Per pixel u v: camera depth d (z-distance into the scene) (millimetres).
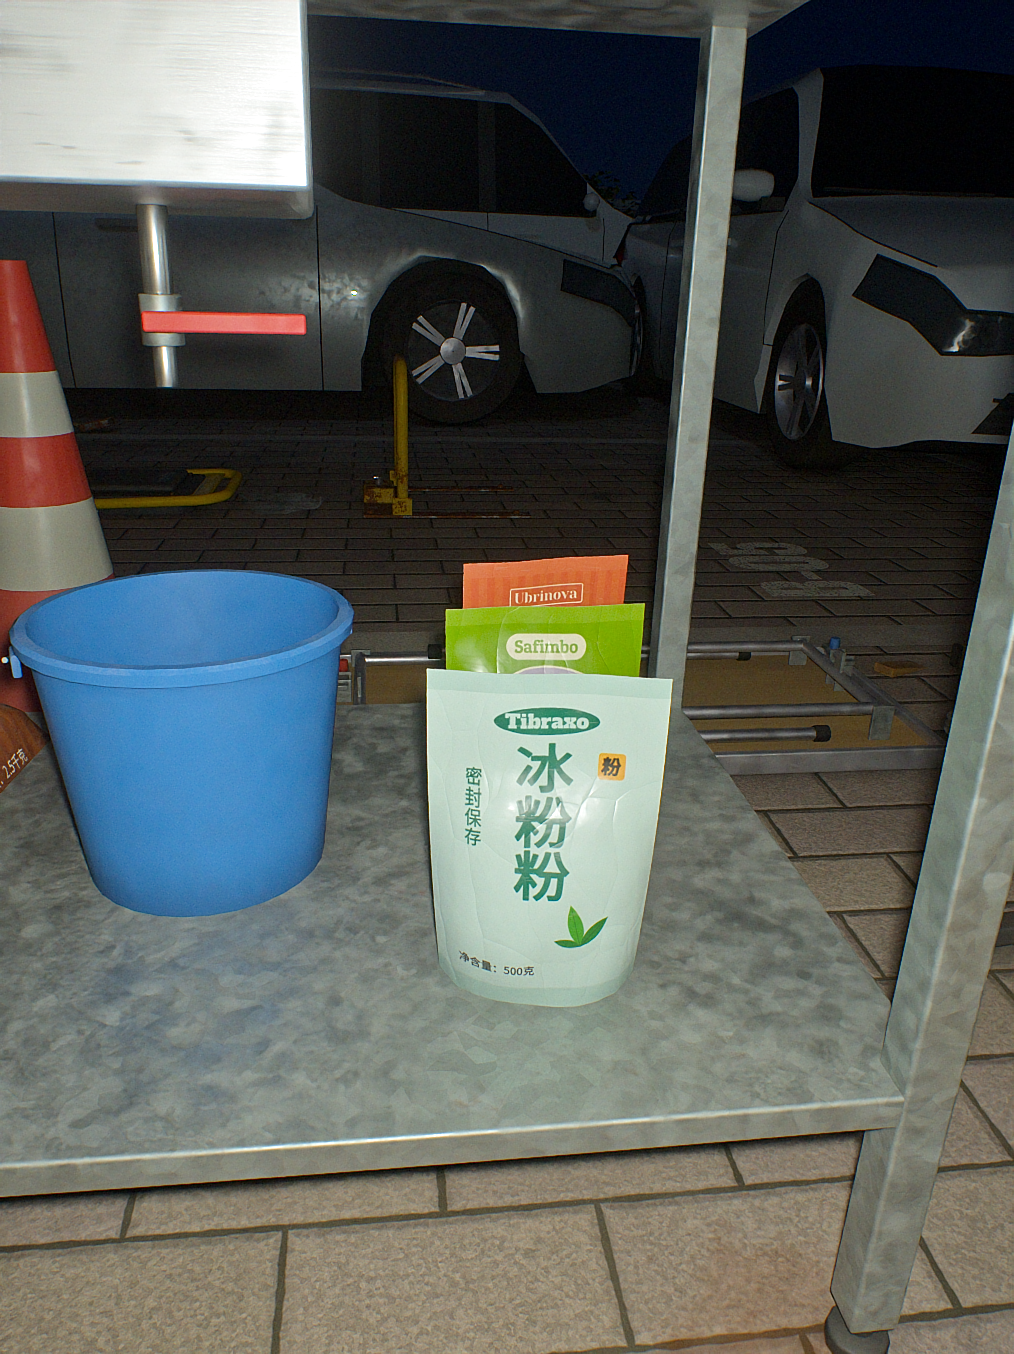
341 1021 596
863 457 4070
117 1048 569
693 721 1520
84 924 676
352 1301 665
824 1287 683
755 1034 595
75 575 1383
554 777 595
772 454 4069
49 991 612
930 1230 727
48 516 1349
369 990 623
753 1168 775
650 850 609
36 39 310
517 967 603
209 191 487
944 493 3397
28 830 786
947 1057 542
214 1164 507
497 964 604
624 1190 753
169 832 654
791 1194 754
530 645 703
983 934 513
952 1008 529
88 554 1396
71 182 327
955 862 497
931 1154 568
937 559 2556
